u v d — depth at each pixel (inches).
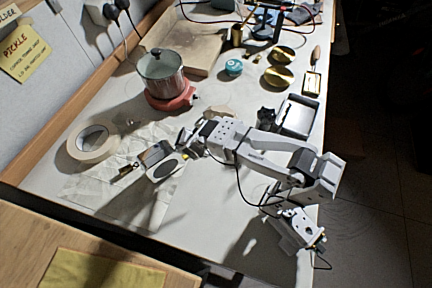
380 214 51.06
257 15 32.90
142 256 15.22
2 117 17.05
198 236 16.56
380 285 43.66
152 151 16.79
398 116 66.64
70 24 20.42
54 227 16.21
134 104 23.69
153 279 14.41
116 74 26.26
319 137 21.33
